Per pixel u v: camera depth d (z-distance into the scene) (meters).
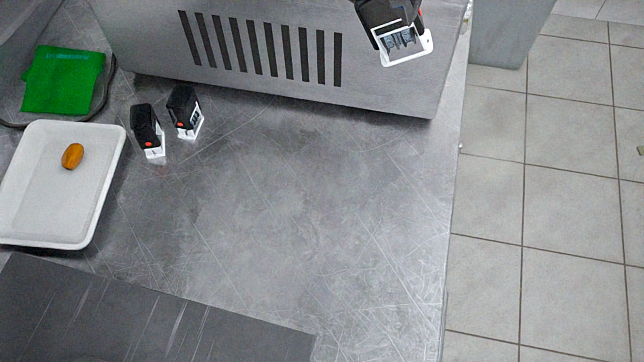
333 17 0.627
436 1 0.579
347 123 0.776
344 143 0.759
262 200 0.717
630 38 2.051
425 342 0.623
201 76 0.777
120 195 0.723
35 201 0.718
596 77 1.960
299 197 0.718
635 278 1.587
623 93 1.923
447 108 0.787
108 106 0.797
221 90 0.809
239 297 0.652
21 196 0.721
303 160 0.746
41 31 0.868
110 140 0.760
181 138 0.767
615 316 1.533
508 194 1.730
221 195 0.721
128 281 0.664
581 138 1.831
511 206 1.708
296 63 0.710
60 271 0.633
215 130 0.773
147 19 0.696
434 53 0.644
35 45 0.859
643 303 1.550
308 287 0.657
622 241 1.645
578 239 1.650
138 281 0.664
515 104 1.905
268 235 0.692
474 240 1.653
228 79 0.770
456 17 0.590
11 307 0.613
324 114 0.785
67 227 0.698
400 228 0.694
